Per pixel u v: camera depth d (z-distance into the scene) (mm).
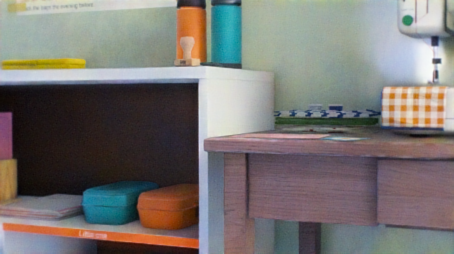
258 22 1660
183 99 1713
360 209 1116
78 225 1466
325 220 1139
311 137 1171
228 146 1161
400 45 1536
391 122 1188
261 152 1140
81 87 1825
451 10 1196
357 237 1590
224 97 1379
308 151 1109
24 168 1906
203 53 1599
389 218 1081
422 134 1190
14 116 1911
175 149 1727
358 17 1568
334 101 1597
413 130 1184
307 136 1200
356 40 1572
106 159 1805
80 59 1754
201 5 1591
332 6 1590
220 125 1364
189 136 1711
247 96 1484
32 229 1477
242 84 1459
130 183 1585
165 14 1753
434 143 1037
